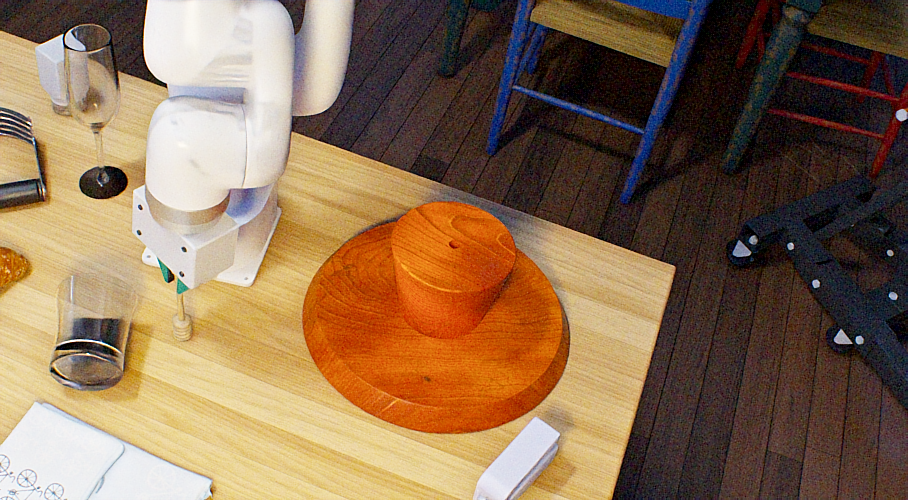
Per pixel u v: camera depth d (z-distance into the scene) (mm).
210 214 913
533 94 2547
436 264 1035
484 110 2817
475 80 2906
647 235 2571
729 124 2958
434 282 1018
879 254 2520
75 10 2853
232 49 830
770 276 2539
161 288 1120
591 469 1045
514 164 2679
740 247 2497
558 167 2699
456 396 1049
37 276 1103
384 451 1022
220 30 821
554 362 1106
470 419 1047
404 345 1084
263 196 1137
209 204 902
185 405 1021
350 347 1071
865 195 2610
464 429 1048
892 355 2208
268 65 847
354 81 2817
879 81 3263
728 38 3285
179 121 849
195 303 1113
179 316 1056
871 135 2793
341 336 1079
